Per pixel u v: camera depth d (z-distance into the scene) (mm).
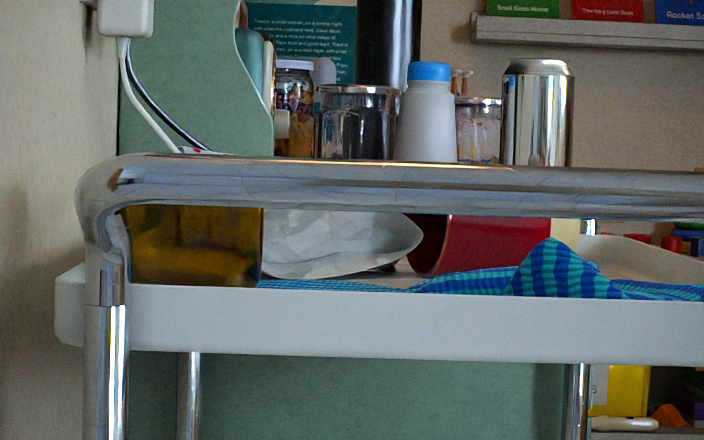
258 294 685
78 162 1021
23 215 824
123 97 1219
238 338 686
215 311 685
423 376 1240
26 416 851
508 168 608
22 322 831
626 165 3031
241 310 685
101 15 1011
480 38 2901
